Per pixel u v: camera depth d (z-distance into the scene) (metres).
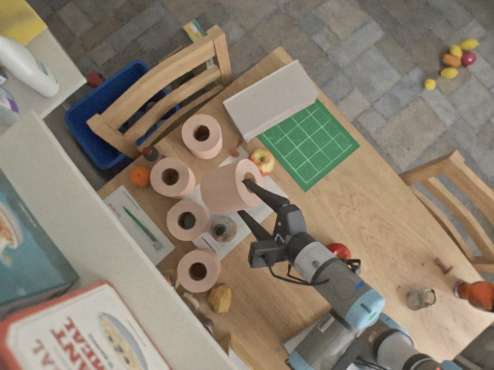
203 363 0.359
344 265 0.508
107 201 0.956
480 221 1.705
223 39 0.827
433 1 1.851
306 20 1.827
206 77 0.936
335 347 0.524
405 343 0.657
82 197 0.379
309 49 1.807
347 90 1.782
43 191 0.380
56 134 1.213
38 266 0.308
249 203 0.672
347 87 1.784
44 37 0.731
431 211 1.016
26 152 0.385
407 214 0.958
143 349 0.329
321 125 0.985
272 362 0.910
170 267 0.938
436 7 1.847
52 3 1.838
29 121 0.389
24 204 0.373
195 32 1.503
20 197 0.376
